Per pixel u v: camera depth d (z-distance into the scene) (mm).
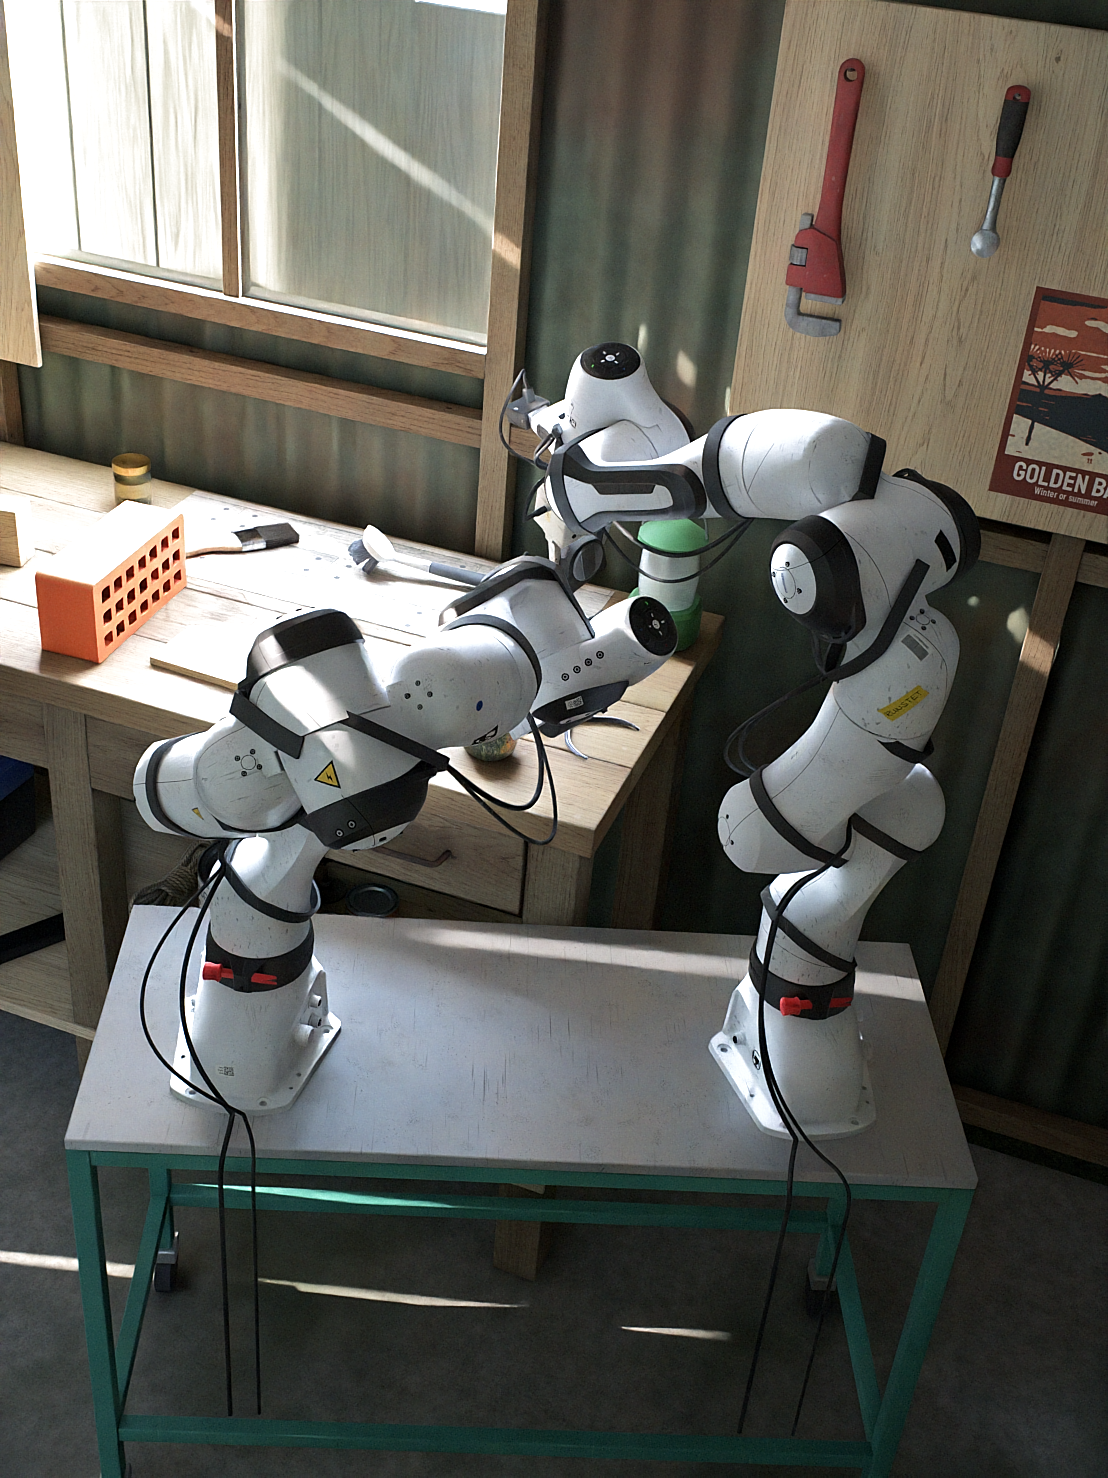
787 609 1658
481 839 2210
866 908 1901
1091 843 2620
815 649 1742
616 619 1854
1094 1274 2708
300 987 1946
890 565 1621
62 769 2428
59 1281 2556
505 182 2373
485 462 2602
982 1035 2872
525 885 2230
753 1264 2675
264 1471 2324
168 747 1793
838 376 2329
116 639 2364
